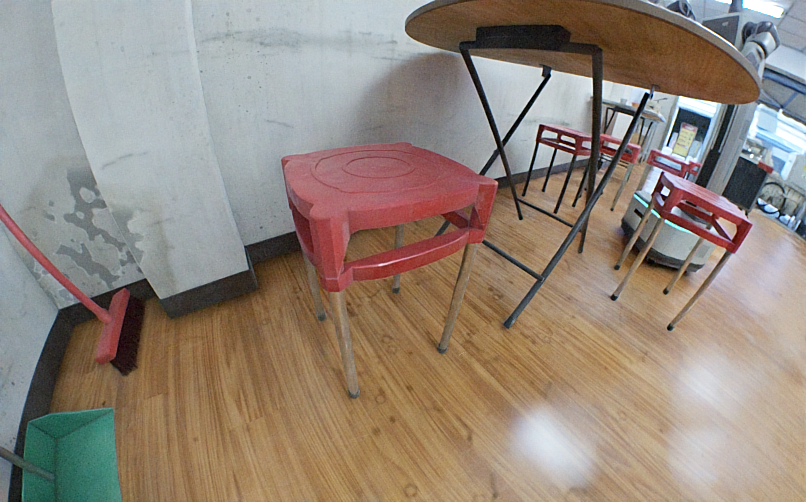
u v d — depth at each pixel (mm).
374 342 656
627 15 211
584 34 352
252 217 820
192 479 327
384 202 290
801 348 389
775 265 973
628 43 312
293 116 735
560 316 732
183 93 431
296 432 450
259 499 329
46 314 424
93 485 232
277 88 663
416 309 758
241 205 777
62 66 237
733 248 426
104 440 319
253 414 467
